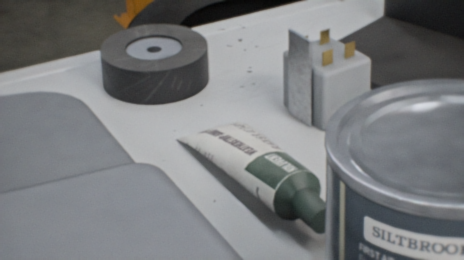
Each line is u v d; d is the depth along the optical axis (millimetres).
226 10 3182
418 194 476
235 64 853
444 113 535
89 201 562
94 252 525
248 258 645
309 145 748
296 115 777
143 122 782
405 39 864
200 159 738
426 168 494
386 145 512
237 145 709
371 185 477
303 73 754
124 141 761
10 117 749
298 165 669
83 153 706
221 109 794
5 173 689
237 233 666
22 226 545
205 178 718
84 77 843
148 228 540
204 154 726
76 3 5530
